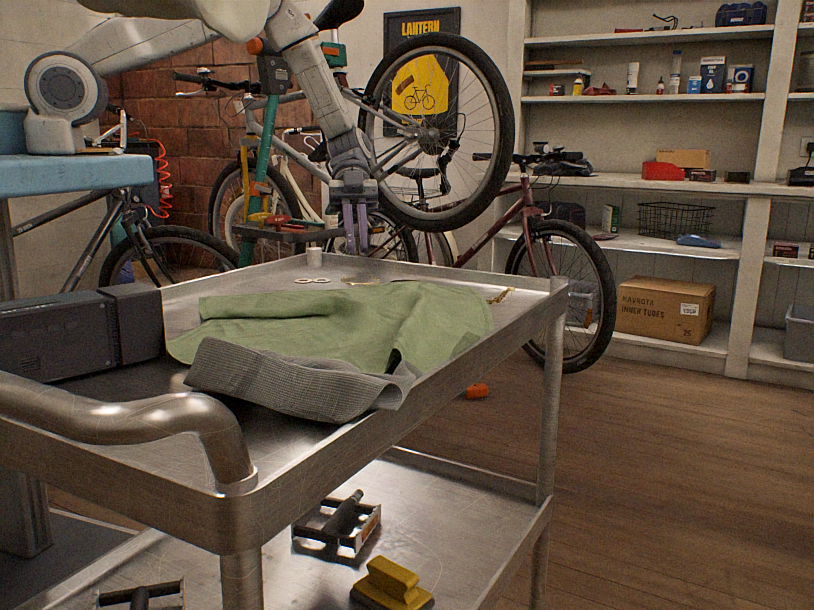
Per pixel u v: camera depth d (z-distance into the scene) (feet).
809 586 5.079
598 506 6.134
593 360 8.860
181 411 1.106
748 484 6.555
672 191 9.268
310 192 14.387
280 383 1.721
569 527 5.799
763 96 9.356
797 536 5.713
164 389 1.911
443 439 7.429
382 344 2.321
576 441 7.424
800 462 7.010
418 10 12.204
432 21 12.151
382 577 2.550
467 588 2.676
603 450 7.220
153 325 2.118
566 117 11.606
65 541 4.300
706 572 5.225
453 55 7.061
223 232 15.847
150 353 2.128
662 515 6.002
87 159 3.274
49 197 8.359
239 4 1.074
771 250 9.415
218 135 15.289
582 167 10.102
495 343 2.265
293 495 1.355
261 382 1.711
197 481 1.415
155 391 1.896
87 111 3.361
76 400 1.094
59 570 4.018
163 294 2.821
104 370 2.055
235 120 14.954
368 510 3.118
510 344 2.401
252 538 1.264
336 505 3.171
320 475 1.432
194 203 16.114
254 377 1.714
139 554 2.863
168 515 1.307
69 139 3.318
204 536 1.265
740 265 9.087
